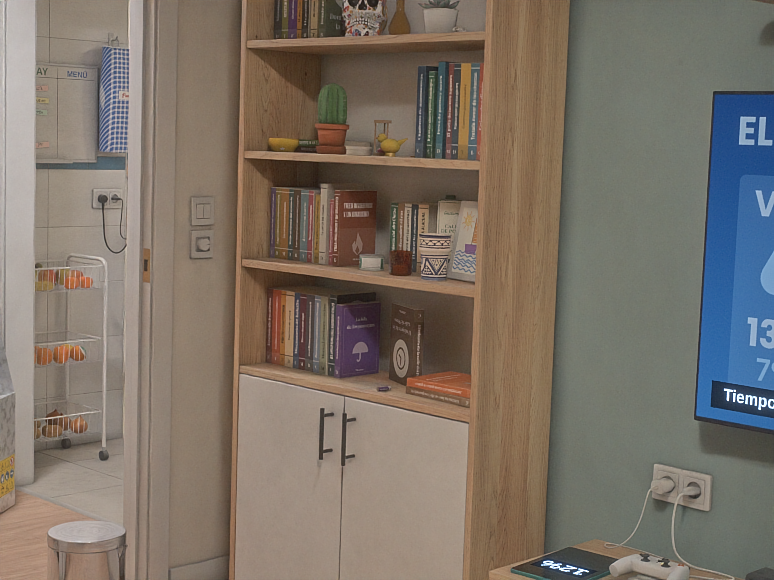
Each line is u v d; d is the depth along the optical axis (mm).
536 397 3456
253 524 3901
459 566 3360
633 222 3316
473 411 3299
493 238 3277
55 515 5084
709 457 3204
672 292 3251
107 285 5877
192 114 4160
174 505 4258
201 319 4261
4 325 5373
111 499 5331
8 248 5342
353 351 3773
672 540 3177
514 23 3254
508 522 3426
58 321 6106
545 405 3486
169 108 4083
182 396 4239
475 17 3601
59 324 6111
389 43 3446
